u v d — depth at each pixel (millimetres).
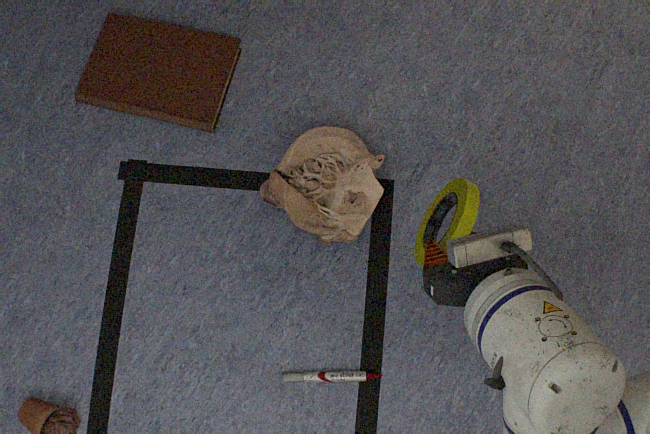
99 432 1014
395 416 1034
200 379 1042
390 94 1178
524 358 643
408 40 1208
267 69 1185
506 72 1197
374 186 1073
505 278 727
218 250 1097
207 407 1030
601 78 1201
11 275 1076
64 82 1171
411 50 1203
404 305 1081
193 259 1092
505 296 706
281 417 1030
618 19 1237
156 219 1108
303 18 1215
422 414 1036
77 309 1065
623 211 1133
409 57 1199
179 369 1045
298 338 1063
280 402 1036
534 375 624
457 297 797
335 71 1187
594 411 632
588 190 1141
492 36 1216
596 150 1162
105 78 1138
